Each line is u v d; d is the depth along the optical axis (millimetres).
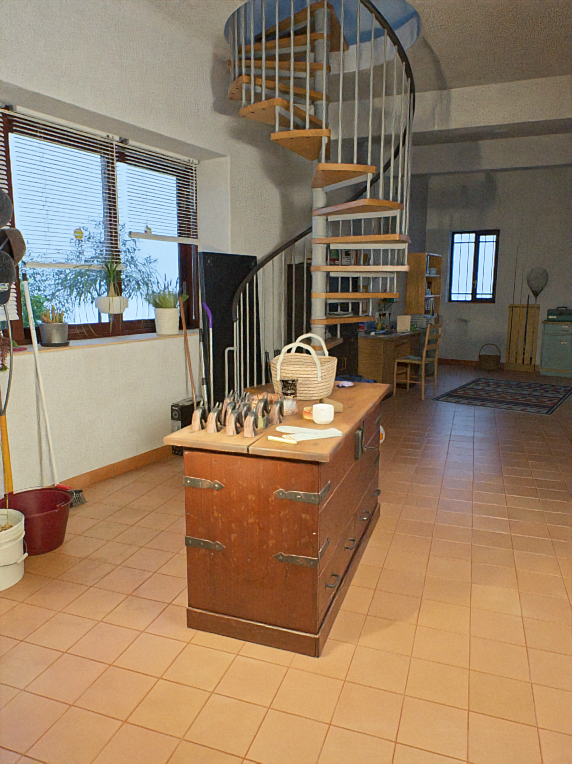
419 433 4994
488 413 5794
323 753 1568
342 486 2237
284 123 4014
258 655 1983
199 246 4925
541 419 5539
